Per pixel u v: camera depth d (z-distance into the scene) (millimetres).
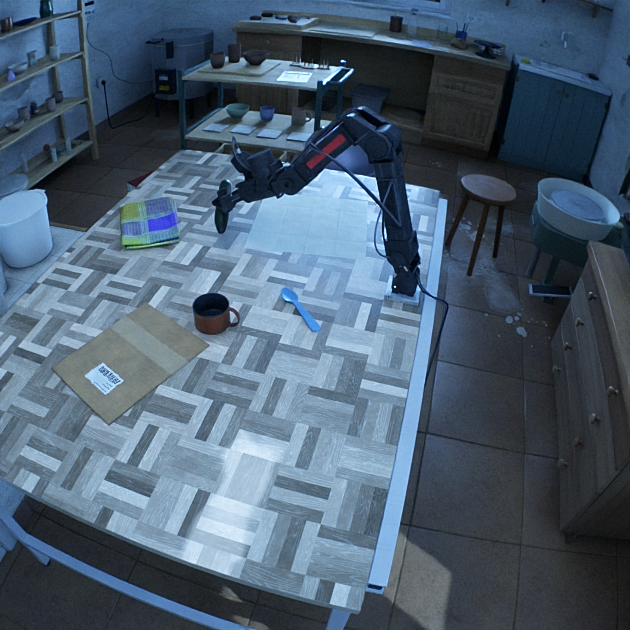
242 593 1356
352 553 739
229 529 753
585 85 3246
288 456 869
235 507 784
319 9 3922
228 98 4630
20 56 2672
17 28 2313
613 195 3117
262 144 2479
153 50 3732
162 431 882
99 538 1424
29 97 2923
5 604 1172
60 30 2955
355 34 3438
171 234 1330
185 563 714
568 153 3672
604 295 1556
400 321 1157
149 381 961
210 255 1295
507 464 1773
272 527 763
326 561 726
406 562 1472
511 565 1463
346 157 2107
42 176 2924
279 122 2741
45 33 2815
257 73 2329
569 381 1805
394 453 889
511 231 3056
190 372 995
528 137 3695
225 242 1344
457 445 1832
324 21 3964
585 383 1631
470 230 3008
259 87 3911
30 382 927
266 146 2472
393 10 3784
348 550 742
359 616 1327
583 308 1816
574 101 3380
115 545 1416
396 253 1128
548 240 2345
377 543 757
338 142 1040
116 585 1128
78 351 1001
